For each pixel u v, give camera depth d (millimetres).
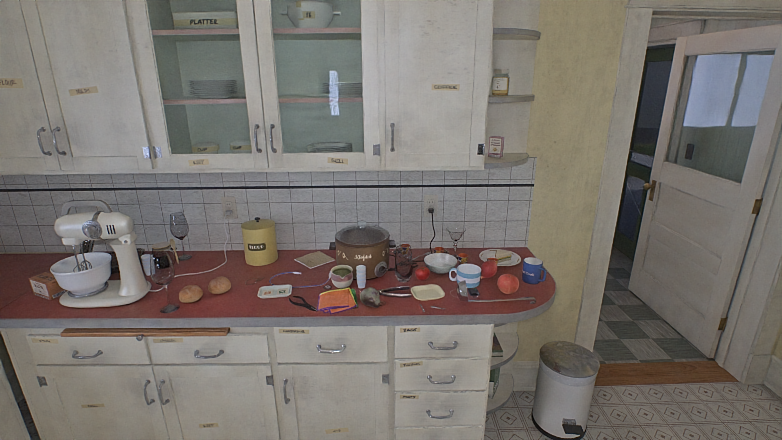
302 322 1520
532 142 1971
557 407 2020
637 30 1800
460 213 2071
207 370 1612
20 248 2092
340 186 2015
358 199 2039
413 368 1623
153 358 1590
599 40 1829
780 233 2190
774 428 2115
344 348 1572
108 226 1529
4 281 1788
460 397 1674
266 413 1684
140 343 1567
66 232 1522
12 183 1983
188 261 1987
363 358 1604
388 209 2058
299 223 2074
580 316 2264
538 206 2075
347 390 1662
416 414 1698
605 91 1900
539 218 2096
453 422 1715
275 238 1972
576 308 2269
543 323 2296
